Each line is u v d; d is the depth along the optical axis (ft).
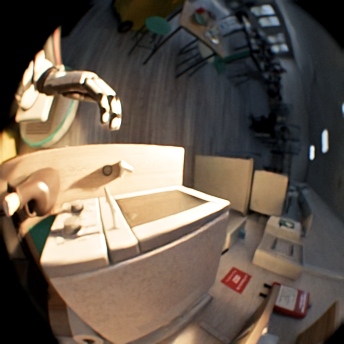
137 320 0.524
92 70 1.939
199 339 0.807
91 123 2.580
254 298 1.354
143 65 3.154
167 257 0.656
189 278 0.872
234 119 8.351
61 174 0.666
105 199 0.939
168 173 1.589
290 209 5.039
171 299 0.757
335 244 1.724
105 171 1.017
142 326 0.560
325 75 2.654
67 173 0.716
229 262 2.281
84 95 0.565
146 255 0.552
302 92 13.709
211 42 2.243
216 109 6.625
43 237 0.466
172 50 3.700
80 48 1.099
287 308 0.869
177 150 1.627
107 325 0.339
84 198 0.880
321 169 7.991
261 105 13.816
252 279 1.763
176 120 4.848
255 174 4.037
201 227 0.865
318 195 8.240
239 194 4.503
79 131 2.349
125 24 1.485
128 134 3.578
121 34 1.911
